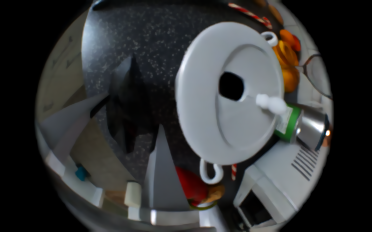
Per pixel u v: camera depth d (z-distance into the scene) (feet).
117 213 3.952
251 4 0.222
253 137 0.187
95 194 3.349
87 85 0.268
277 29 0.317
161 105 0.372
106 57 0.259
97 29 0.181
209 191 0.533
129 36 0.255
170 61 0.327
